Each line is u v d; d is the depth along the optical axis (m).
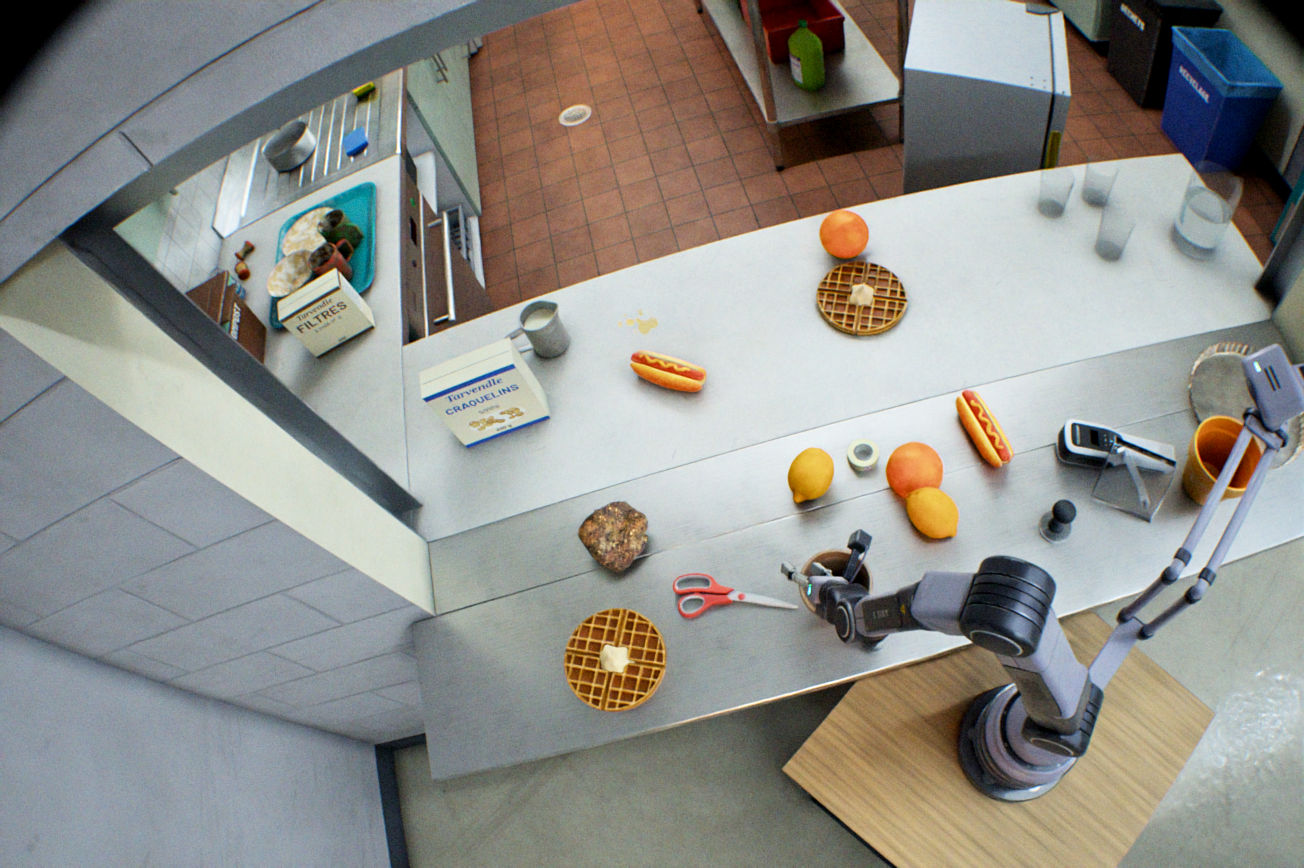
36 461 0.738
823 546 1.350
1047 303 1.407
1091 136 2.609
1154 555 1.222
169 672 1.428
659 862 2.133
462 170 2.762
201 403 0.883
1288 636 1.927
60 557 0.937
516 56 3.420
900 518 1.337
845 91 2.572
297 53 0.436
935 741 1.350
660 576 1.392
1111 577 1.228
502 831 2.246
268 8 0.392
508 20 0.648
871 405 1.413
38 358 0.603
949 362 1.408
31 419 0.674
